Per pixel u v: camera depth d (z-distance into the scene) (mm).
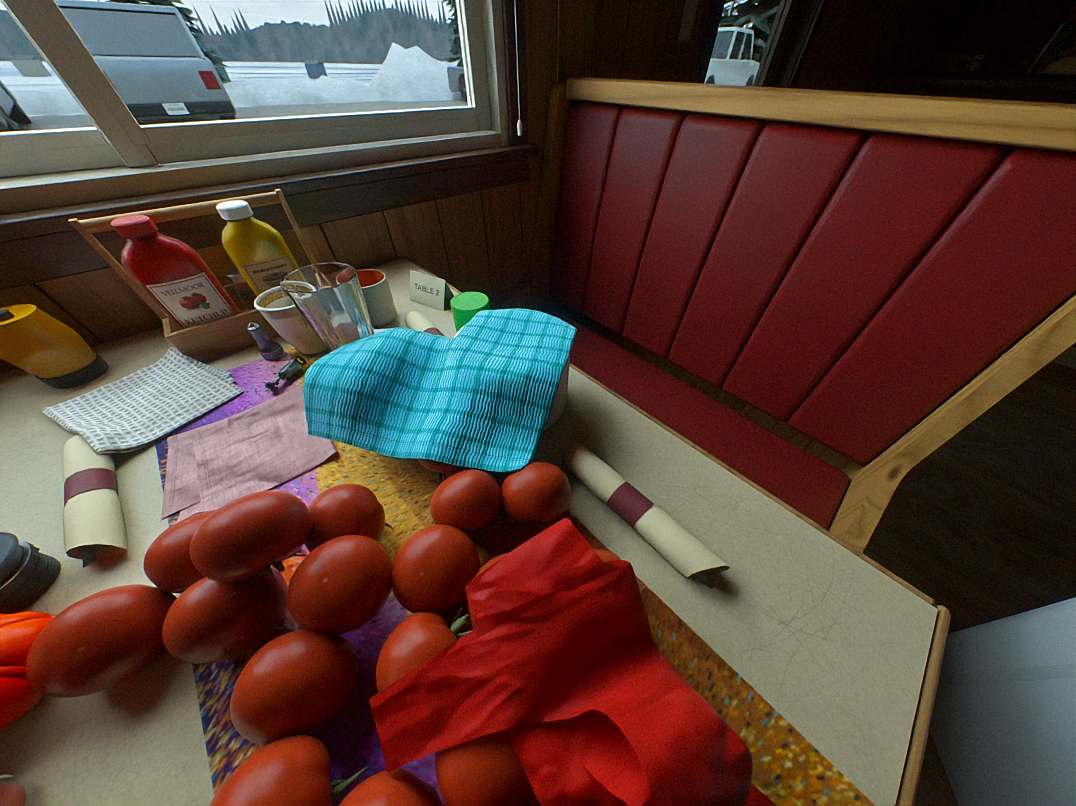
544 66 858
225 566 237
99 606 250
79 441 400
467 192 884
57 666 230
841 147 588
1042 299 501
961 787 731
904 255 582
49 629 238
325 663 231
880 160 562
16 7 421
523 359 388
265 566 257
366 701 264
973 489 1280
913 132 522
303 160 648
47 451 424
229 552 236
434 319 651
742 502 390
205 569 237
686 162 765
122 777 235
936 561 1091
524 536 357
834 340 698
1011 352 532
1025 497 1261
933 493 1266
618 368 1027
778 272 721
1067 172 452
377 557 270
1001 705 692
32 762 239
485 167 880
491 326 438
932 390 624
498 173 913
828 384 740
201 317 526
